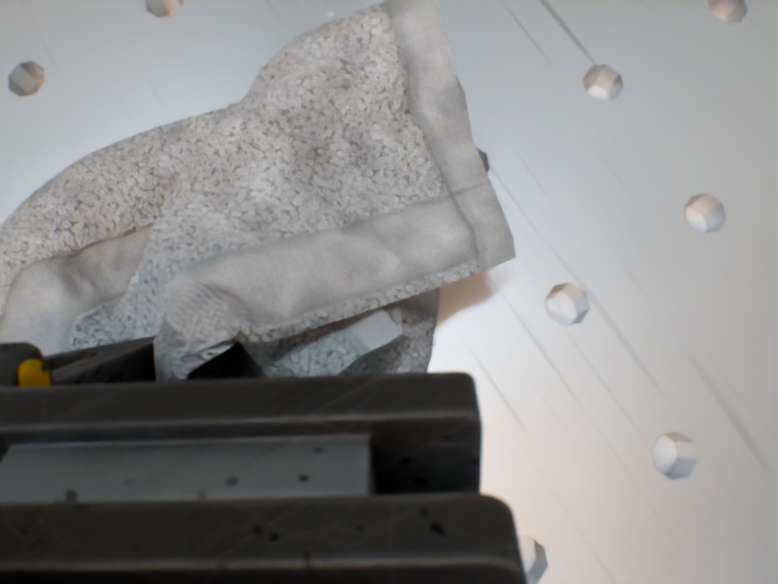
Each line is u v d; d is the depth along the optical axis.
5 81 0.200
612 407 0.176
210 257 0.122
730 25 0.199
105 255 0.151
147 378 0.116
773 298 0.181
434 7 0.141
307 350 0.136
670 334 0.180
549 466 0.173
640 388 0.177
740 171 0.189
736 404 0.176
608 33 0.199
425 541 0.053
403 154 0.147
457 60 0.198
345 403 0.068
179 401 0.070
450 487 0.072
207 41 0.201
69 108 0.198
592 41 0.199
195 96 0.197
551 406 0.177
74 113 0.197
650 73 0.196
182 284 0.119
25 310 0.137
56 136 0.196
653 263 0.184
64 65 0.201
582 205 0.188
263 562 0.052
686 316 0.181
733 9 0.207
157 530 0.056
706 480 0.172
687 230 0.186
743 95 0.194
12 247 0.142
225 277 0.119
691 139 0.191
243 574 0.053
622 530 0.170
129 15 0.204
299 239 0.129
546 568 0.168
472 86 0.196
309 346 0.137
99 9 0.204
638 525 0.170
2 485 0.064
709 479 0.172
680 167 0.190
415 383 0.070
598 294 0.183
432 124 0.147
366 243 0.137
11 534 0.056
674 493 0.171
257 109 0.137
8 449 0.070
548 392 0.177
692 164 0.190
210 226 0.127
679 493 0.171
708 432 0.174
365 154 0.144
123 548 0.054
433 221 0.148
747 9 0.200
